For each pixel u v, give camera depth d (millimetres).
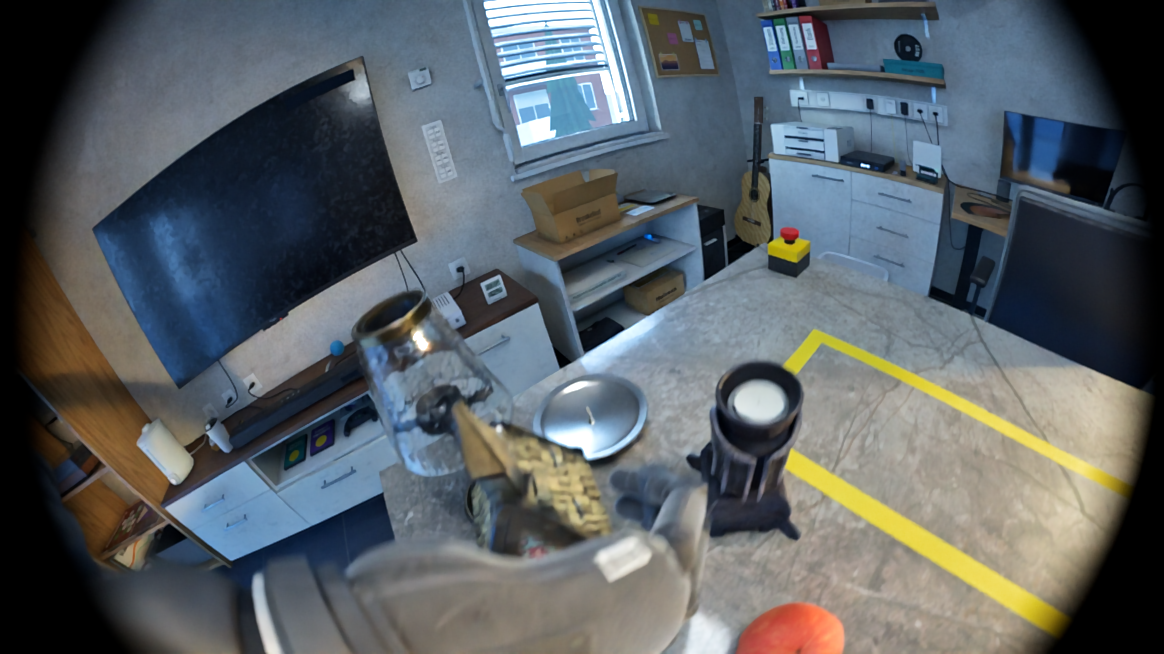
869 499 242
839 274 585
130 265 550
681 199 1622
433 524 345
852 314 482
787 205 1789
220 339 919
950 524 168
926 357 350
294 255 1055
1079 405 136
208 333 875
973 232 888
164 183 581
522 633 61
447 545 75
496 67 1354
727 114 2080
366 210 1175
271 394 1133
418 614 54
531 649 59
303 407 974
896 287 500
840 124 1553
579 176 1613
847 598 172
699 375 471
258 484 856
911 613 127
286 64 784
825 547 225
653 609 79
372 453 1126
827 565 209
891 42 959
